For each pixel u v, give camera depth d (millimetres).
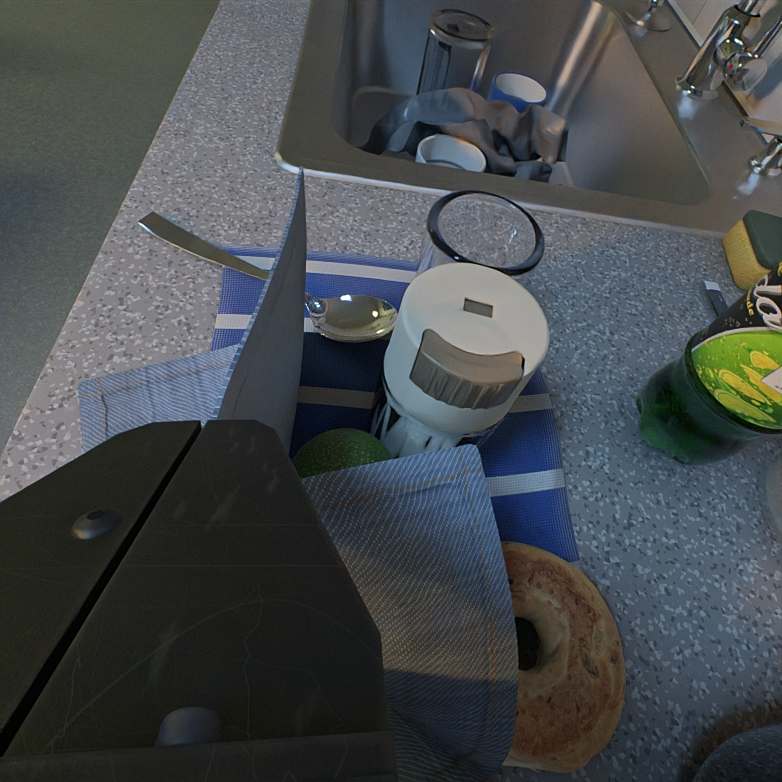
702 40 658
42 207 1488
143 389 252
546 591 207
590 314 344
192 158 360
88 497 77
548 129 632
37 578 61
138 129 1762
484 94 791
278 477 84
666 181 529
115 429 239
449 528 147
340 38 495
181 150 362
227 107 401
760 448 305
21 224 1439
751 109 565
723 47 513
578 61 739
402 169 393
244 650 52
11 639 53
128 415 243
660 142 547
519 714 181
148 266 299
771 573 261
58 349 259
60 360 256
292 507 76
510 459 269
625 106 623
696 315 363
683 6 704
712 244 416
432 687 150
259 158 373
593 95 705
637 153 585
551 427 285
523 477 264
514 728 162
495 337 172
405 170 393
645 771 203
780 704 226
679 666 227
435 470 149
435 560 143
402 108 657
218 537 69
